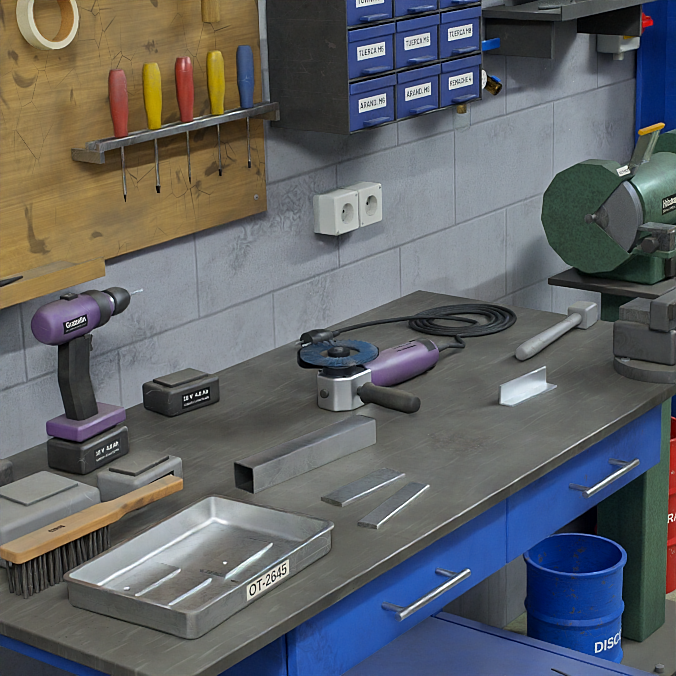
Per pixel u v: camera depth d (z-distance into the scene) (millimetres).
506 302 3749
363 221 3179
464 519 2347
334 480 2467
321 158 3132
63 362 2489
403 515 2336
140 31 2670
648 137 4118
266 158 3004
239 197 2927
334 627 2186
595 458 2706
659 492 3759
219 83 2751
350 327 3126
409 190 3378
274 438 2641
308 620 2136
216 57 2739
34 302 2608
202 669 1932
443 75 3099
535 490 2562
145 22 2676
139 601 2016
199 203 2846
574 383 2851
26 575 2135
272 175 3025
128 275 2767
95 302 2502
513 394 2782
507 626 3975
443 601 2395
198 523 2304
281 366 2986
